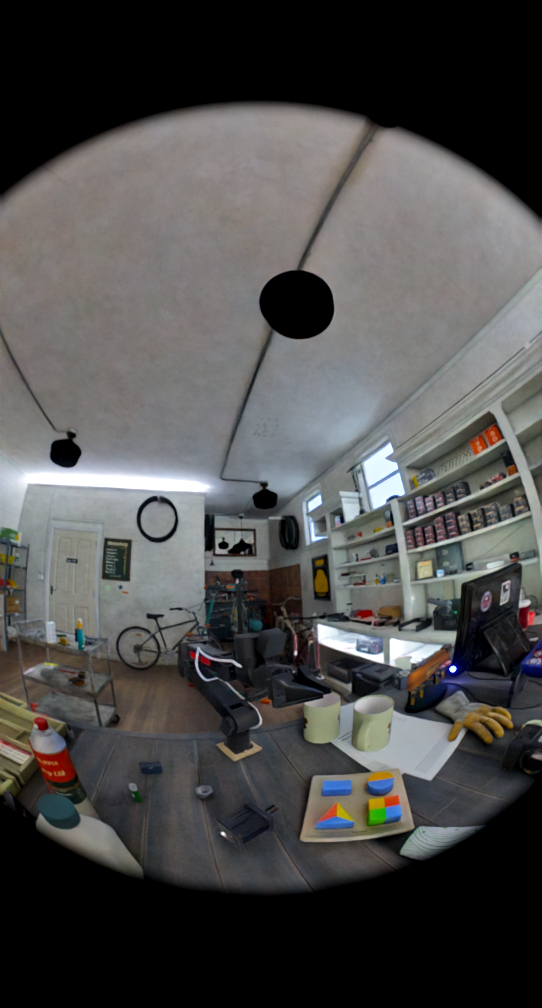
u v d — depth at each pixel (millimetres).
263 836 96
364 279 972
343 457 3219
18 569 2554
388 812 91
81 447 2563
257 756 337
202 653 489
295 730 445
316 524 3456
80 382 1604
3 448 2156
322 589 3375
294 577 4392
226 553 5787
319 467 3536
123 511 3495
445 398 1598
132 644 2840
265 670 359
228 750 354
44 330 997
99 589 2976
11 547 2506
